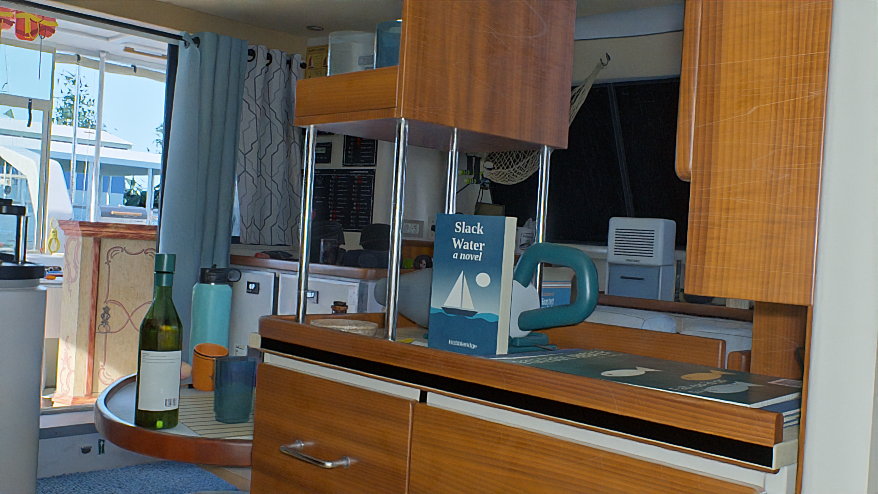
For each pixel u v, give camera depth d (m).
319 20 3.933
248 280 3.766
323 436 1.083
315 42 4.331
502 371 0.873
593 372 0.879
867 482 0.619
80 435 3.612
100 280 4.229
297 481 1.118
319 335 1.088
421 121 1.034
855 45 0.636
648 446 0.777
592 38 3.654
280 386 1.152
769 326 1.020
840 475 0.633
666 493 0.744
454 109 1.068
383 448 1.003
